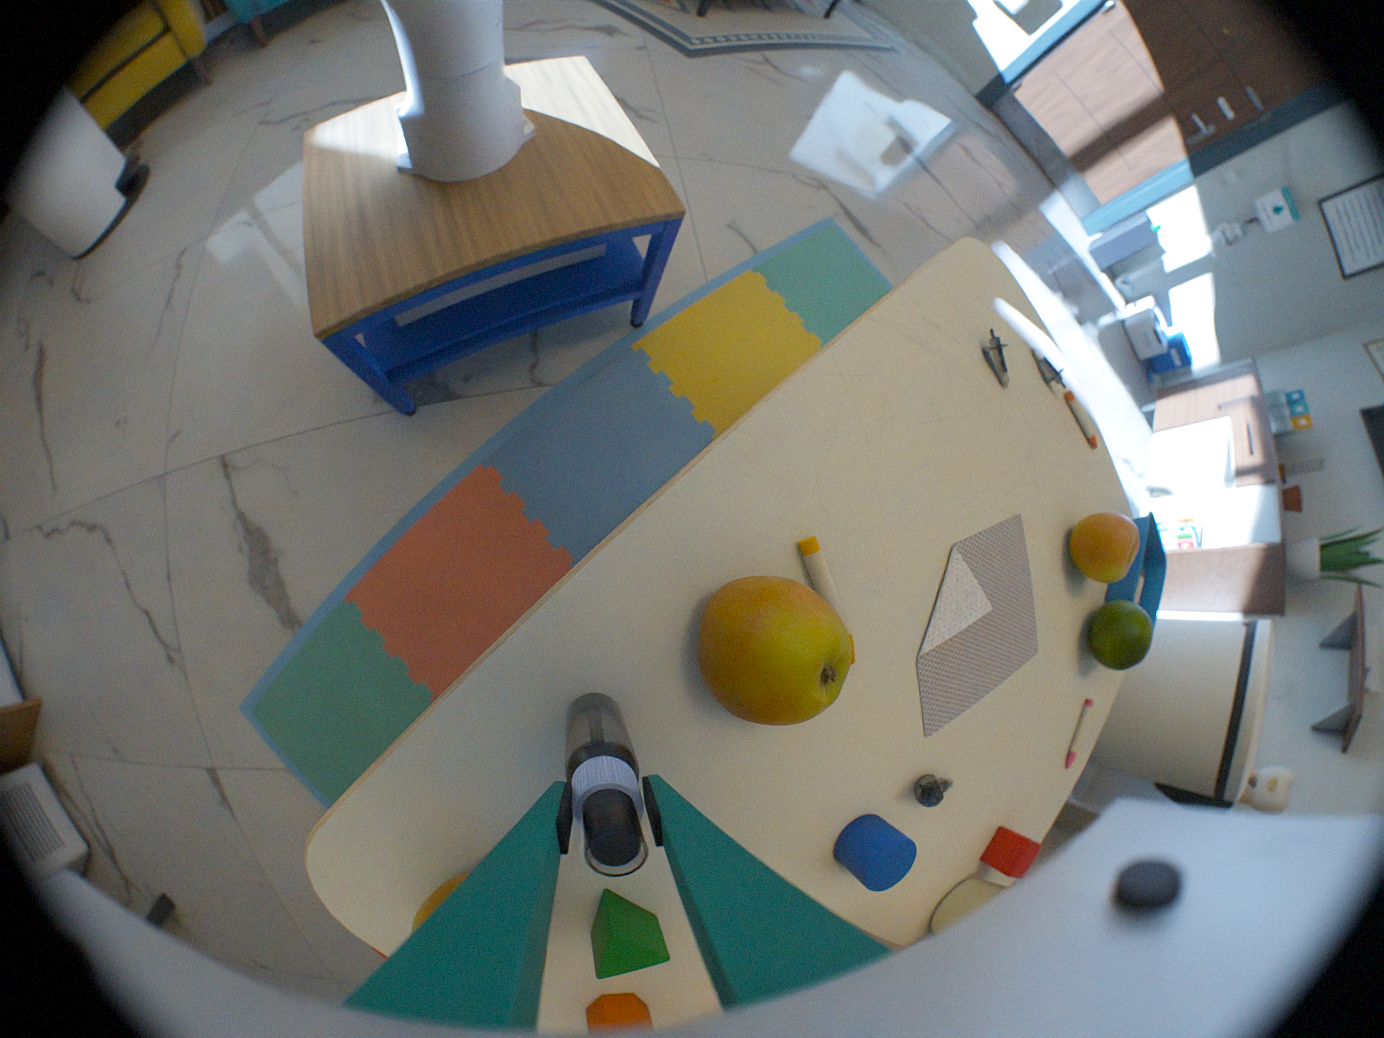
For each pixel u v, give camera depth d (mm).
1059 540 316
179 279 424
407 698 563
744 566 220
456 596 608
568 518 674
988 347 302
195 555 447
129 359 375
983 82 1405
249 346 506
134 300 367
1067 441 338
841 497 242
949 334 291
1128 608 279
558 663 189
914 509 259
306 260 308
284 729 475
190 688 409
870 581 243
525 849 70
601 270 578
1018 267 1215
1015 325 329
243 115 440
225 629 459
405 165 339
